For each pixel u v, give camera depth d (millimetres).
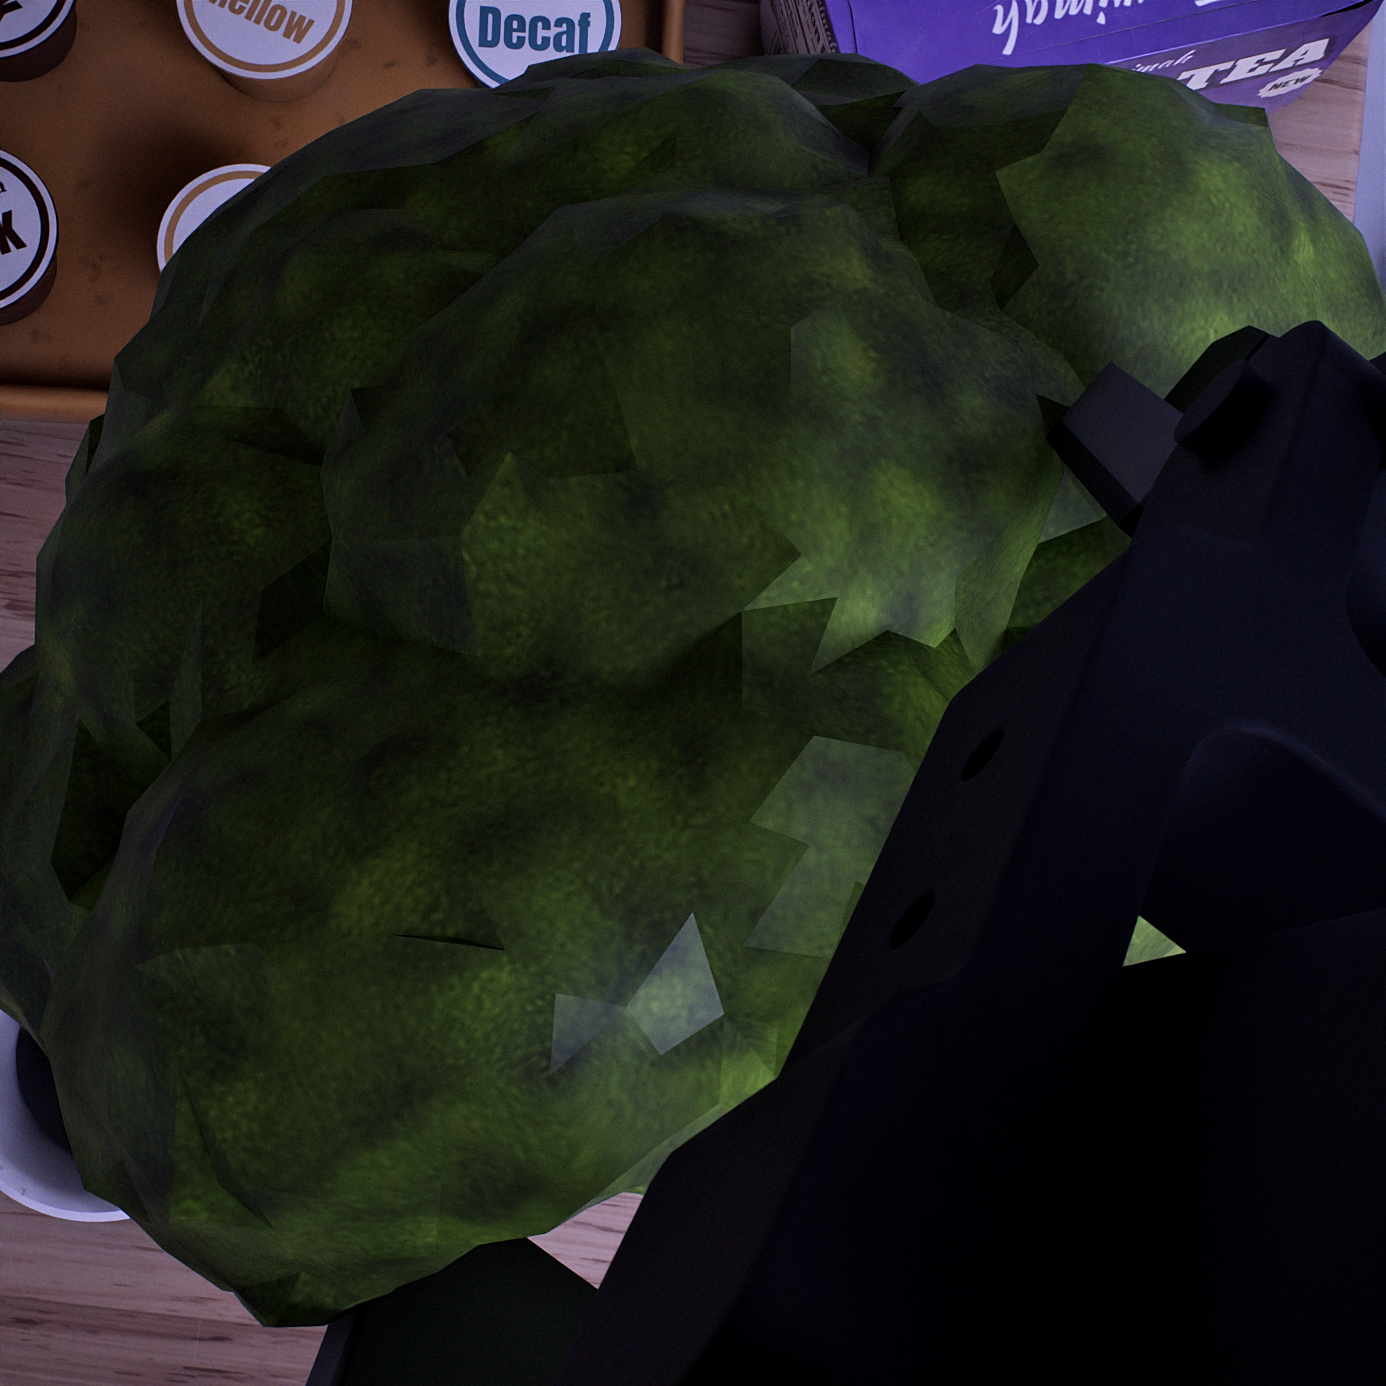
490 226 160
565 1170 129
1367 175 903
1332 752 82
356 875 131
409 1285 149
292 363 157
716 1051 130
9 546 553
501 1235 134
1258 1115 58
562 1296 161
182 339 171
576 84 183
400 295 156
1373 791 82
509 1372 148
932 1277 59
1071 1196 64
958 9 513
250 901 131
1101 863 72
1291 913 86
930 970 69
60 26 535
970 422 140
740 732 129
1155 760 76
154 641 156
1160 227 152
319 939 130
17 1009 176
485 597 137
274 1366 534
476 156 164
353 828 132
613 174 158
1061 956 68
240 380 161
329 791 134
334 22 541
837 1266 58
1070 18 515
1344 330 166
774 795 127
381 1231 134
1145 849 73
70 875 164
